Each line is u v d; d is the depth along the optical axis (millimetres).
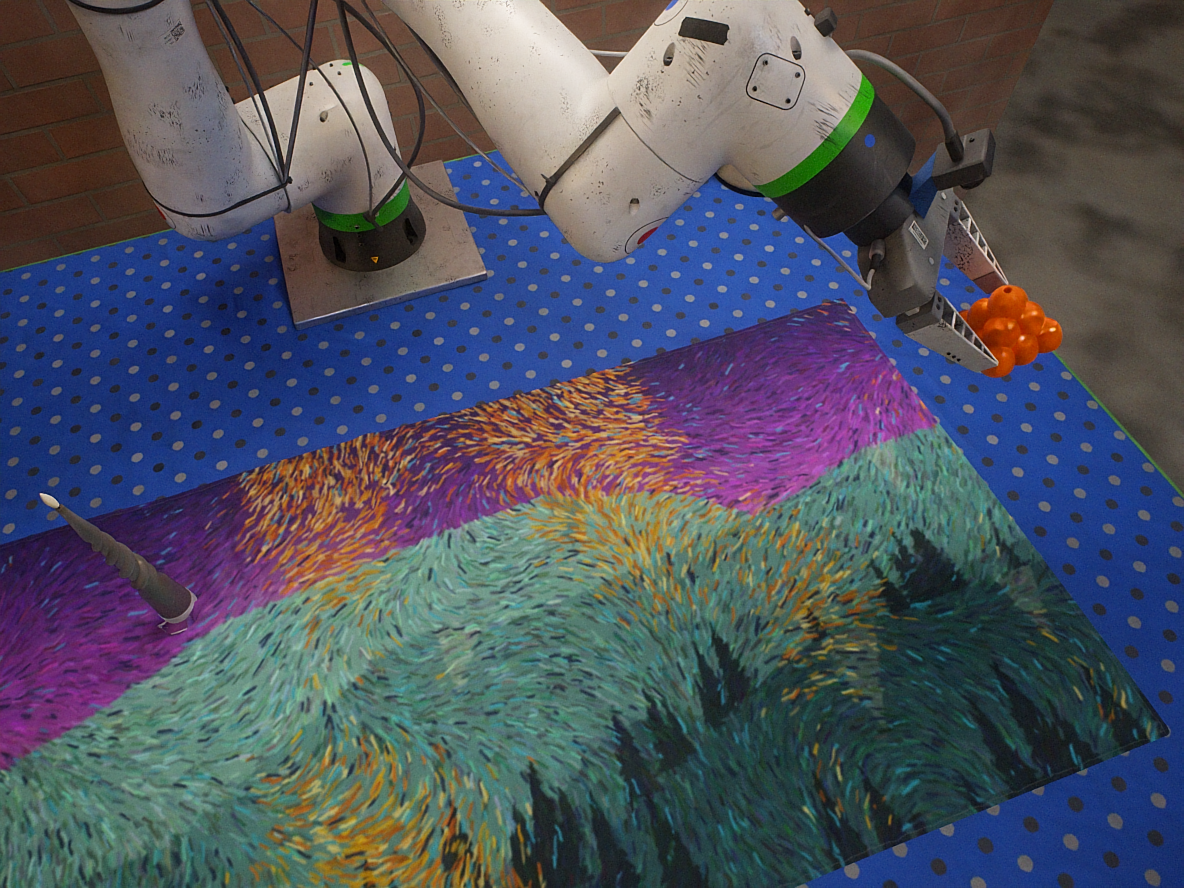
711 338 1048
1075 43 2882
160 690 801
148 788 748
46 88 1240
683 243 1152
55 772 758
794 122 515
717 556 871
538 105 564
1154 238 2297
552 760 755
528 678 800
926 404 981
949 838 710
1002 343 633
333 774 752
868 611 831
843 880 693
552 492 921
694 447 952
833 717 771
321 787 746
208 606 846
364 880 701
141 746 770
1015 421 963
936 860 700
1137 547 866
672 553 874
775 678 794
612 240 593
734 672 799
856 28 1704
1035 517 889
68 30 1188
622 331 1059
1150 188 2422
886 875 695
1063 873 692
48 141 1304
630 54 540
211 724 781
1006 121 2625
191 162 813
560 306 1088
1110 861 696
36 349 1067
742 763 750
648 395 997
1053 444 943
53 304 1114
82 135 1316
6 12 1142
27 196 1362
